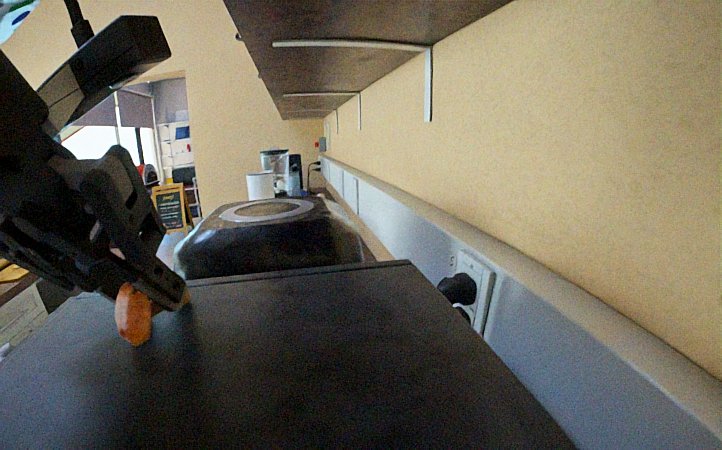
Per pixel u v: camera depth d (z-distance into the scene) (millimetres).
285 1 292
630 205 200
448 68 447
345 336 173
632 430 155
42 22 1432
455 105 450
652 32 142
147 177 4625
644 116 171
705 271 144
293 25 374
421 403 127
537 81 274
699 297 149
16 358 134
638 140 182
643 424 147
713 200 133
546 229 305
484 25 333
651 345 174
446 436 110
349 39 453
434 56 484
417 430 113
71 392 118
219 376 141
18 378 119
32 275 1013
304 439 110
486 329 343
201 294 220
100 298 211
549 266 306
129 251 122
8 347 163
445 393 131
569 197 266
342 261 365
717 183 128
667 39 133
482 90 374
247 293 221
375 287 228
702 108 126
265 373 144
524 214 338
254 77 2131
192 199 7165
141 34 110
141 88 5521
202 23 1849
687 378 139
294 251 346
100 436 99
